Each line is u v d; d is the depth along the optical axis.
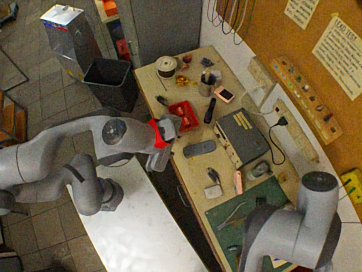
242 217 0.832
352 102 0.484
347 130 0.536
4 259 1.254
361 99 0.450
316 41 0.521
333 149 0.622
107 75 1.917
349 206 0.625
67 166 0.697
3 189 0.445
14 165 0.420
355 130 0.505
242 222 0.824
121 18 1.373
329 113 0.578
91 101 2.125
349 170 0.572
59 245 1.551
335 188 0.294
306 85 0.598
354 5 0.349
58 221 1.636
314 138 0.723
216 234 0.807
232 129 0.874
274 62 0.661
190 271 0.906
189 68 1.145
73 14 1.520
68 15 1.520
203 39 1.311
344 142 0.563
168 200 1.730
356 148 0.520
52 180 0.628
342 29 0.417
